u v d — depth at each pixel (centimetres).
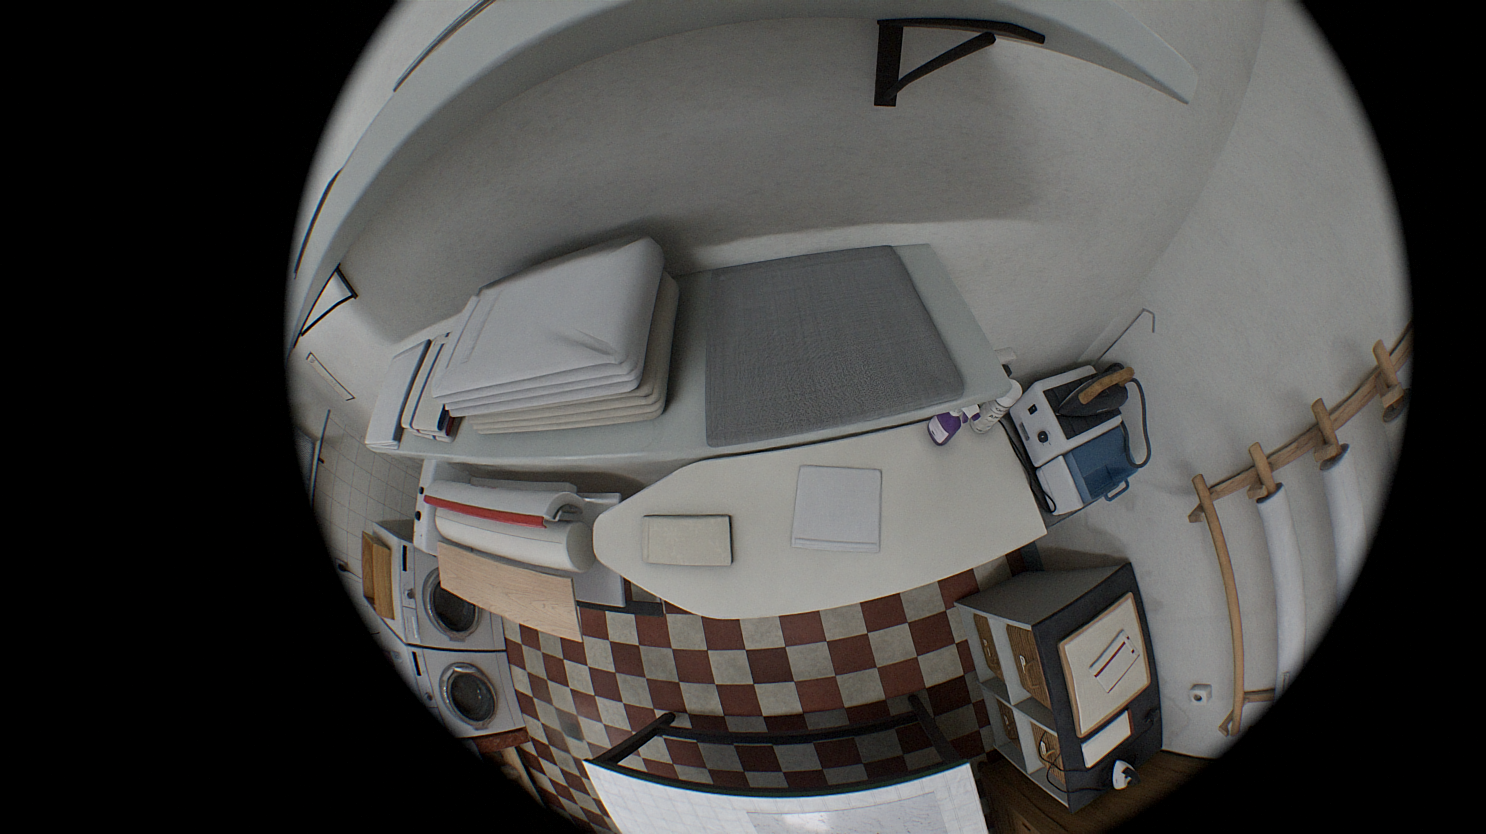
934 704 85.1
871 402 26.9
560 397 20.4
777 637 108.8
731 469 79.3
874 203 37.1
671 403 27.2
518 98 14.8
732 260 39.0
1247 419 36.2
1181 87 6.9
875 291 35.2
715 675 91.1
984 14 8.1
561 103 17.8
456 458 19.1
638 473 94.8
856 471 80.4
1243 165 28.5
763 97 24.6
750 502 74.2
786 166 31.0
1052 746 33.8
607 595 63.0
